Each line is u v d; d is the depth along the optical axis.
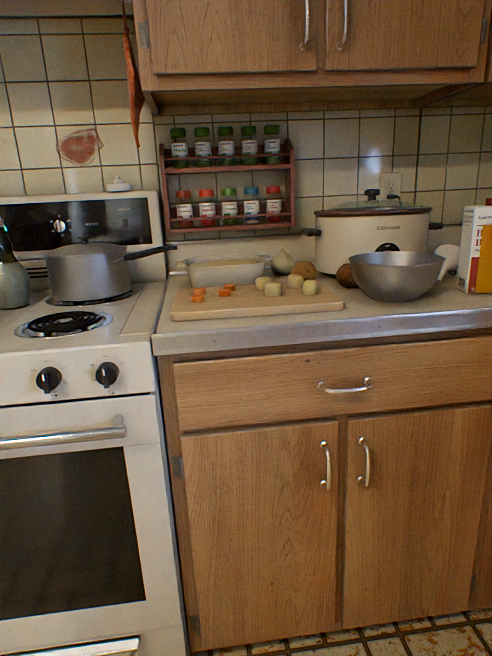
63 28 1.138
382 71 0.987
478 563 1.069
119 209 1.226
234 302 0.892
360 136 1.305
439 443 0.929
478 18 0.963
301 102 1.260
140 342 0.767
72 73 1.170
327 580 1.006
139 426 0.807
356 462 0.919
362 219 1.070
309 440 0.889
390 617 1.066
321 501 0.938
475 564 1.069
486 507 1.019
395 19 0.944
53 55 1.153
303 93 1.145
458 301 0.885
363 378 0.861
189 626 1.019
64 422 0.787
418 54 0.970
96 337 0.804
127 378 0.781
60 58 1.157
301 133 1.283
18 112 1.182
